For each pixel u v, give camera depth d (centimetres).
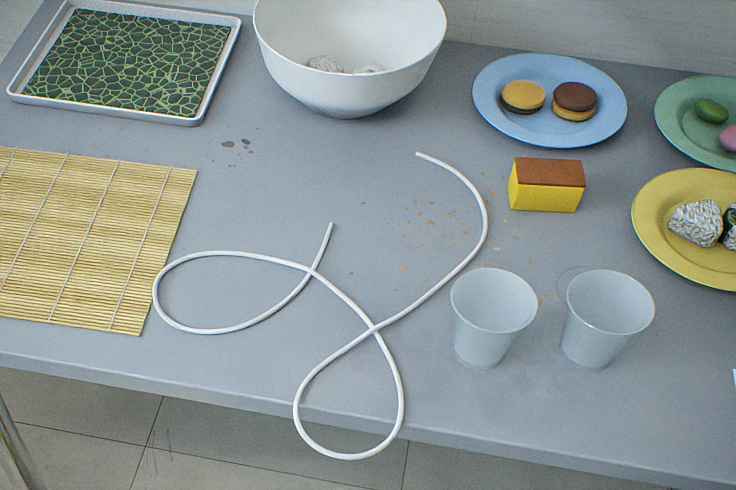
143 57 102.0
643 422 73.1
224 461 142.5
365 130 95.4
